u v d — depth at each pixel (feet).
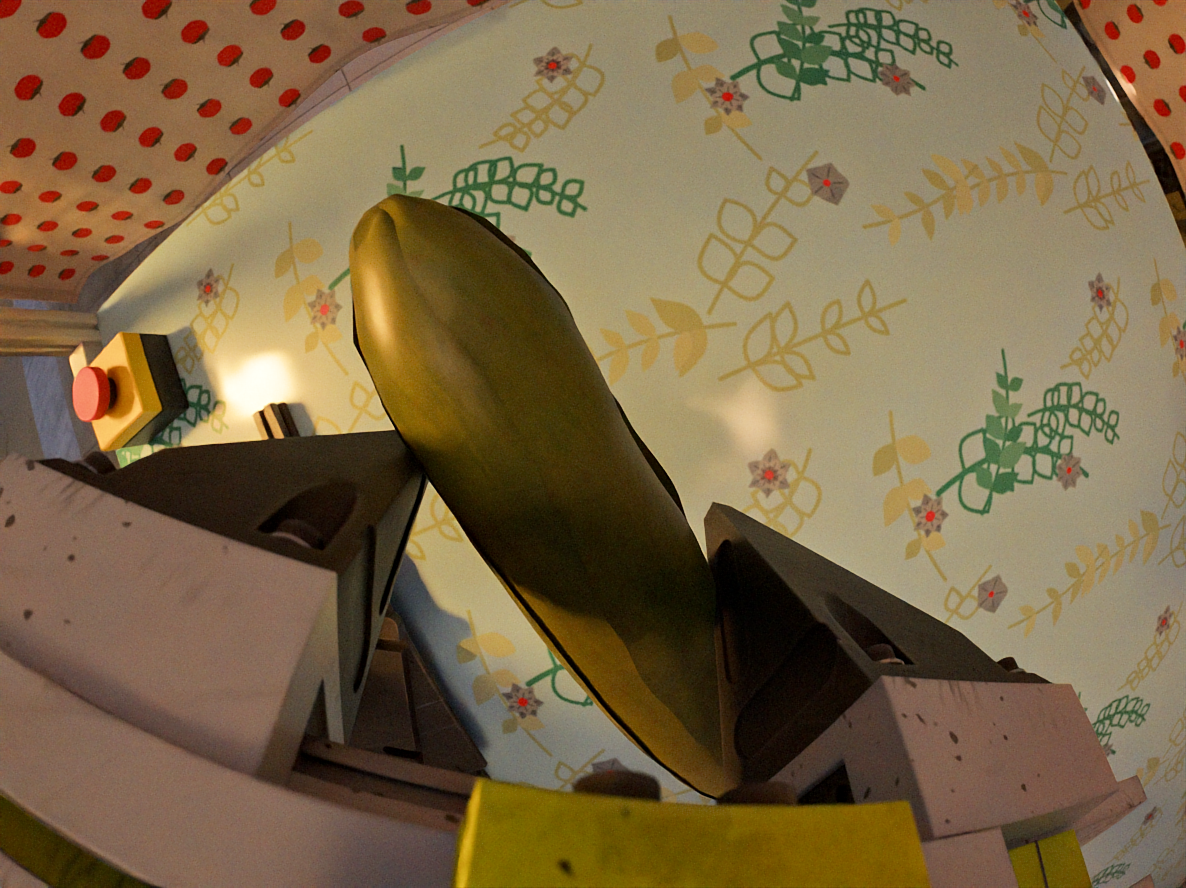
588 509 0.285
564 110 1.109
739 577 0.321
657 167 1.105
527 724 1.264
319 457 0.252
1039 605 1.112
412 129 1.143
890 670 0.198
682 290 1.129
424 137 1.143
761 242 1.102
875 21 1.005
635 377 1.156
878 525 1.137
